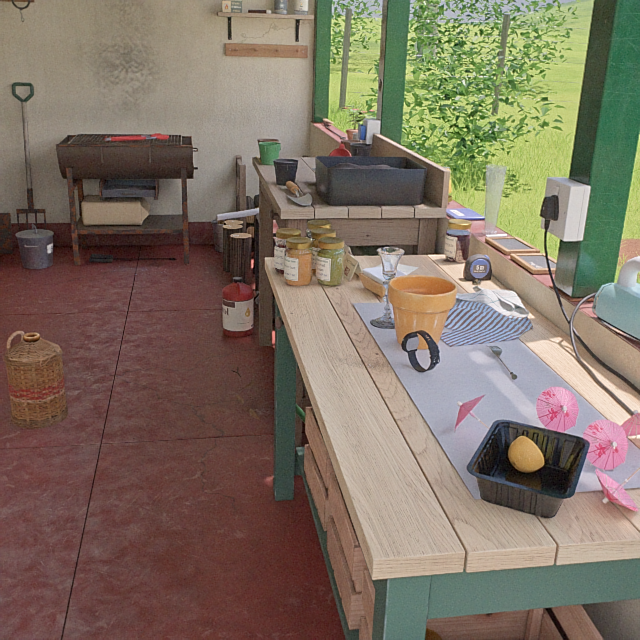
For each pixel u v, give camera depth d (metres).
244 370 3.382
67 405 3.017
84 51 4.849
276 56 5.026
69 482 2.503
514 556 0.986
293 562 2.155
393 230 2.526
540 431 1.175
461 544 0.997
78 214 5.194
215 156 5.209
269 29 4.983
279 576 2.098
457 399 1.381
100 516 2.333
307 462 2.237
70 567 2.107
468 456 1.192
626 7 1.512
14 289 4.339
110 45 4.861
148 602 1.987
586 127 1.633
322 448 2.005
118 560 2.141
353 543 1.629
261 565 2.139
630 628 1.511
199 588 2.043
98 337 3.696
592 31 1.598
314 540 2.253
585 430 1.162
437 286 1.645
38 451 2.682
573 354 1.606
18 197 5.092
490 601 1.050
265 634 1.893
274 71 5.079
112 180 5.051
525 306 1.891
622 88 1.568
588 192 1.626
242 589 2.044
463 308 1.726
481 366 1.525
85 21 4.790
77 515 2.334
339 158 2.685
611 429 1.162
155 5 4.824
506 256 2.067
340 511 1.760
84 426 2.861
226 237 4.701
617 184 1.640
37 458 2.638
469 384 1.443
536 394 1.410
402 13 3.216
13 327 3.787
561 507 1.073
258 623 1.928
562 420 1.260
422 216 2.490
